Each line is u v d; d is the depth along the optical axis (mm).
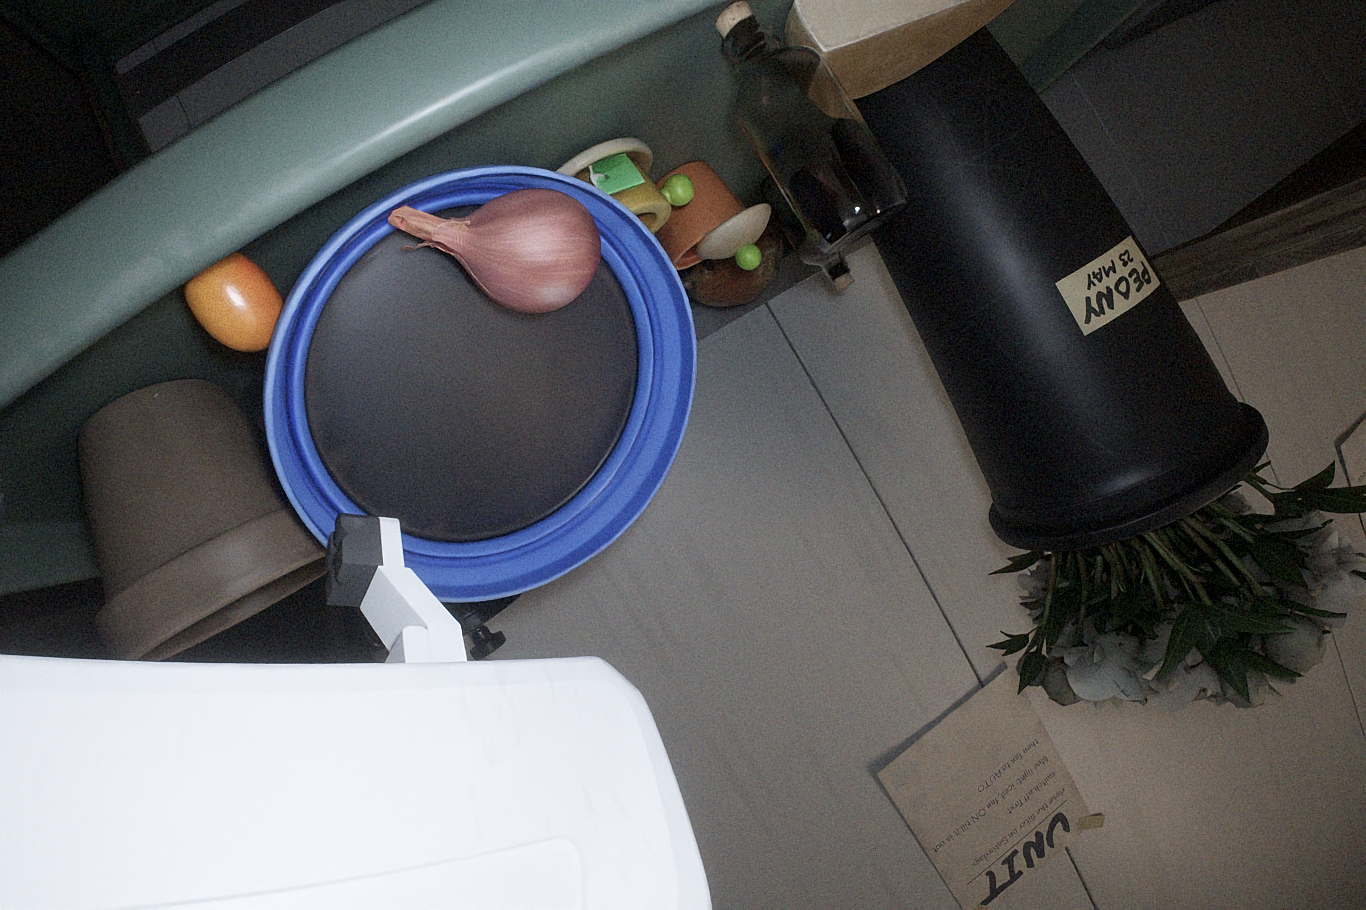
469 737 110
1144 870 728
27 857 60
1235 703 306
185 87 614
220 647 2489
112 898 63
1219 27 799
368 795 93
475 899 92
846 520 691
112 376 203
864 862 680
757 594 675
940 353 412
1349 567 305
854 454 700
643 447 308
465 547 274
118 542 202
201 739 83
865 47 243
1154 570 415
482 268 202
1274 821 760
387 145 143
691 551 668
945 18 250
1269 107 804
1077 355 340
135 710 80
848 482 693
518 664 130
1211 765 746
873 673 688
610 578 657
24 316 127
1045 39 464
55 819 65
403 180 208
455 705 113
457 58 143
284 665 101
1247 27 808
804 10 230
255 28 626
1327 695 779
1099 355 336
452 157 213
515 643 642
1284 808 763
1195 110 782
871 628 690
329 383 218
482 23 144
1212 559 365
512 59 145
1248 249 508
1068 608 442
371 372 225
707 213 330
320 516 218
